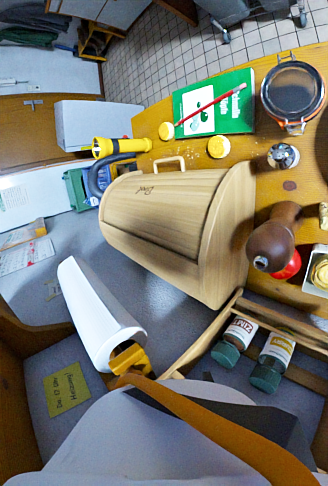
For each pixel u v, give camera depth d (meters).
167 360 0.227
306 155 0.187
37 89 1.402
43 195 1.377
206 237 0.183
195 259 0.211
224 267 0.227
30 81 1.316
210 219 0.184
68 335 0.273
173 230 0.240
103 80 1.905
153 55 1.173
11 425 0.080
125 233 0.329
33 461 0.059
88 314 0.189
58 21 0.877
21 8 0.583
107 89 1.905
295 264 0.207
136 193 0.335
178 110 0.309
